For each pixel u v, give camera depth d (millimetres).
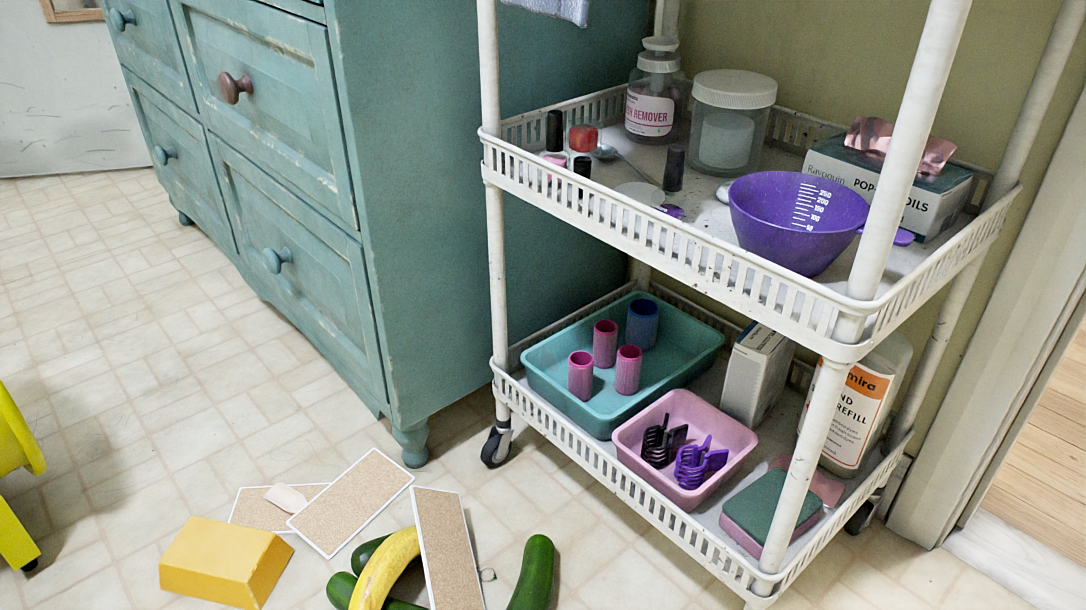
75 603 789
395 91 665
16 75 1623
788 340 796
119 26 1105
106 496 920
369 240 724
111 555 844
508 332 947
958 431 758
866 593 806
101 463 968
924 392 744
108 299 1311
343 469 964
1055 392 1097
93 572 823
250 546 803
